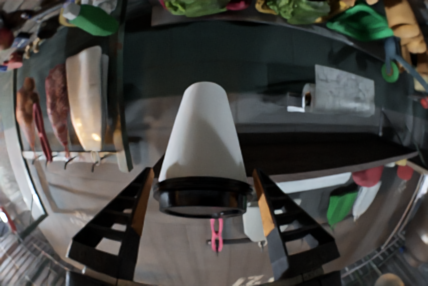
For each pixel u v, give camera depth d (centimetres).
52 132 48.9
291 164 32.7
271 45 41.2
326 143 47.1
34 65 39.1
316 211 58.2
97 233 7.4
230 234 60.6
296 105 40.5
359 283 81.6
